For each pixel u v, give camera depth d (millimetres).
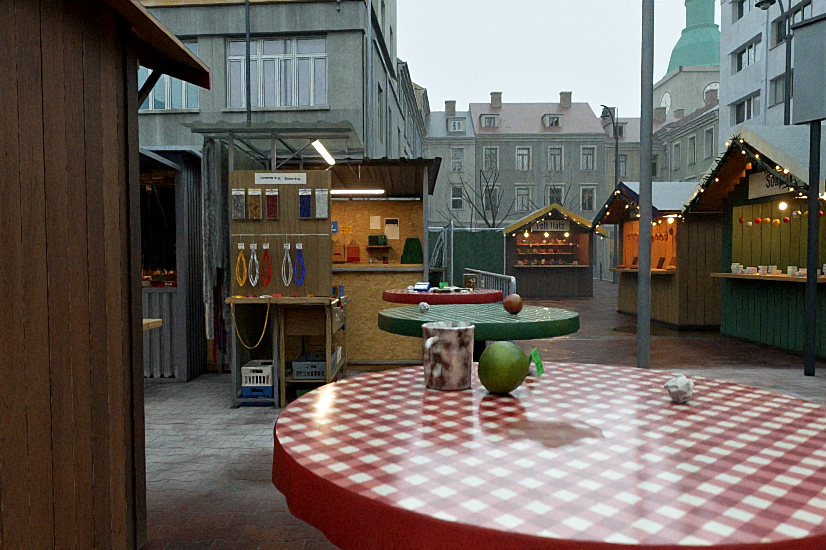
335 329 5051
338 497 494
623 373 976
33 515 1801
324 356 5495
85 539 2088
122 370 2358
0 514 1655
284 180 4766
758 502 462
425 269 6237
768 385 5662
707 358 7177
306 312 4889
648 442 612
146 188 6429
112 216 2282
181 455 3691
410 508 452
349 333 6317
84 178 2087
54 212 1908
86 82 2099
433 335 850
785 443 608
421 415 719
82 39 2079
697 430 654
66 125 1979
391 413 729
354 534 479
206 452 3750
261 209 4753
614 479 510
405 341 6320
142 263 5928
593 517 436
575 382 907
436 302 3094
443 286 3670
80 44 2064
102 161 2207
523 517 436
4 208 1675
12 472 1706
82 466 2070
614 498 470
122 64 2364
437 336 846
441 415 719
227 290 4951
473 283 3552
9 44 1698
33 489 1801
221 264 4940
